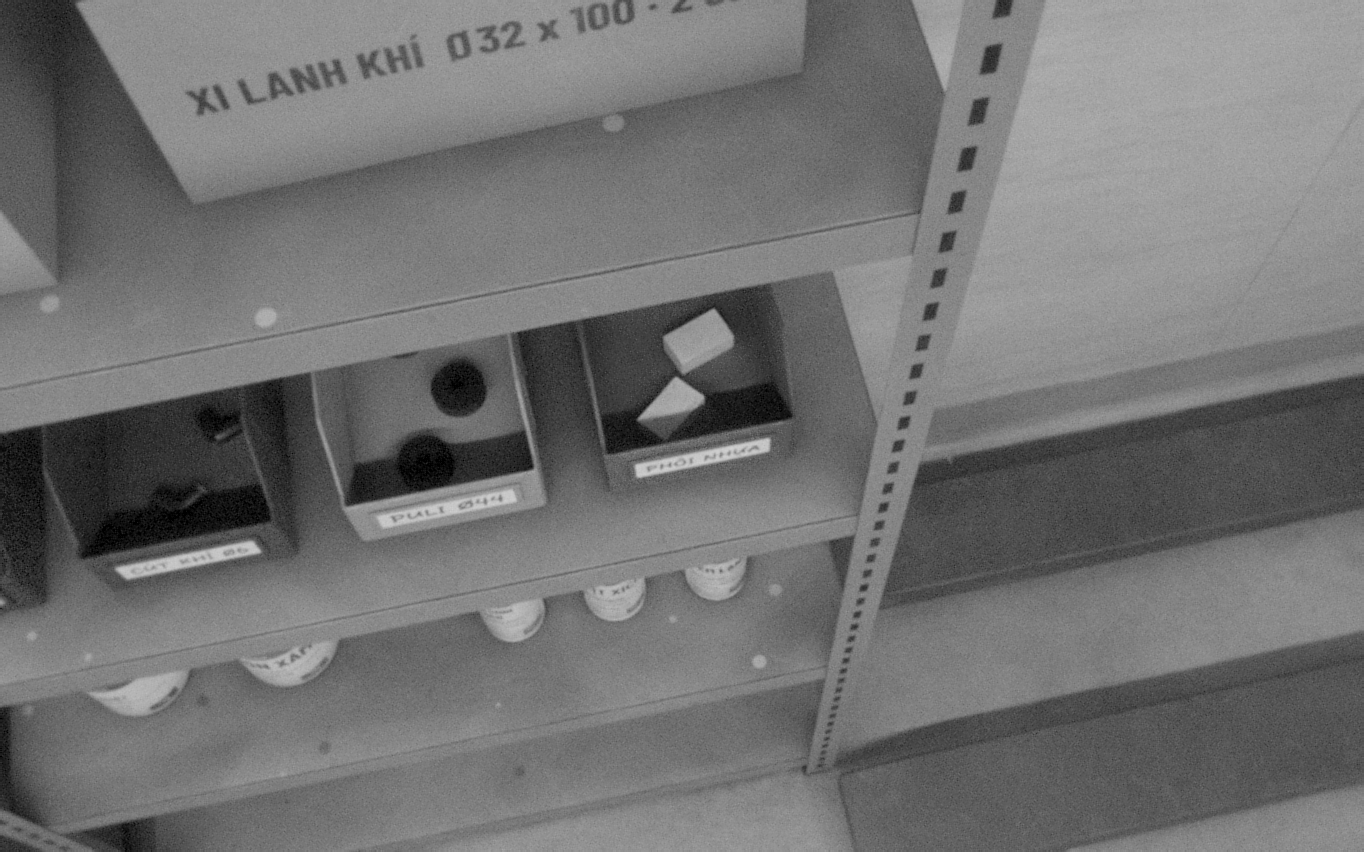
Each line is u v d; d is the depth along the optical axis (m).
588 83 0.778
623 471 1.138
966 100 0.685
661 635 1.562
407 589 1.145
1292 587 2.099
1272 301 2.012
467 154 0.798
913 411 0.991
